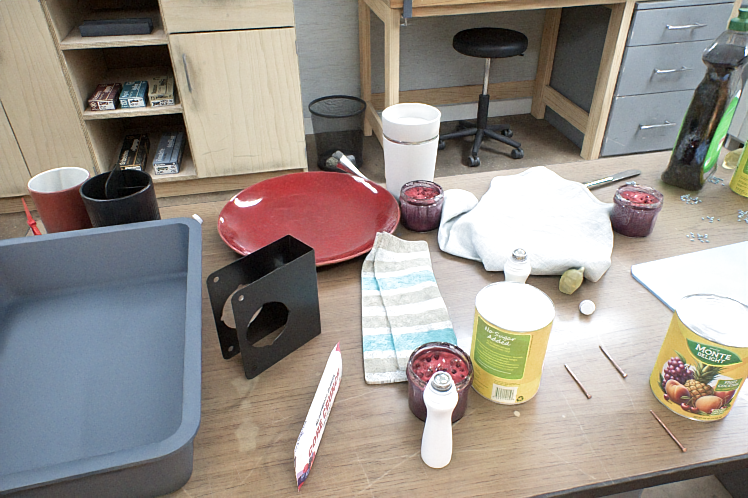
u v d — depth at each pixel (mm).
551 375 625
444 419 497
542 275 772
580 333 679
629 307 717
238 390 612
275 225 868
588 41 2670
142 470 478
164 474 489
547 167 1037
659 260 791
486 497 508
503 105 3177
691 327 538
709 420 572
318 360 647
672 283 749
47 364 643
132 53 2646
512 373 567
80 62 2265
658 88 2536
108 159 2471
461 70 3027
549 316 552
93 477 468
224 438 562
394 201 885
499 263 761
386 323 690
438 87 3053
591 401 595
